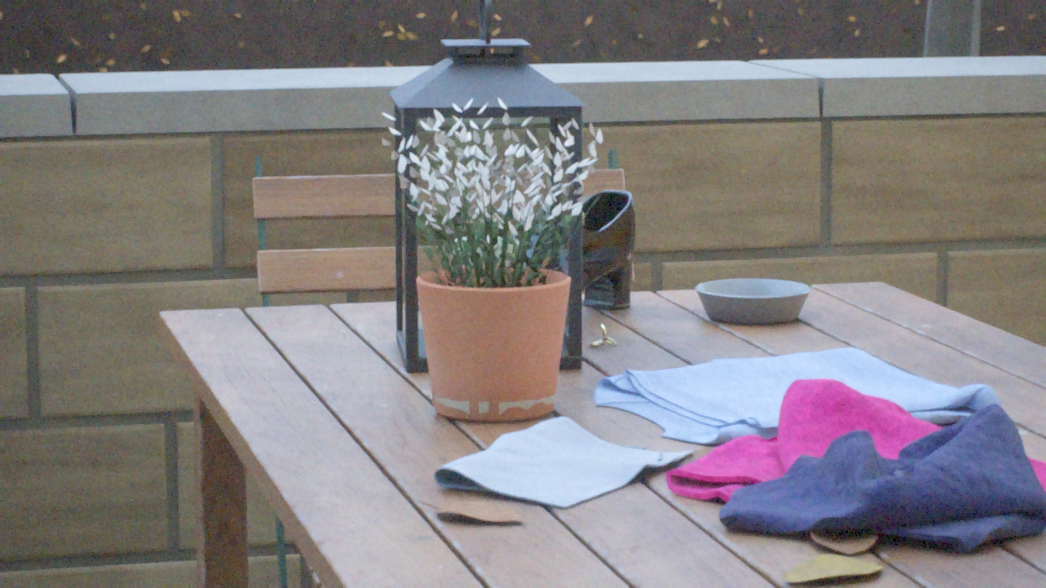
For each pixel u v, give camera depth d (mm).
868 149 3285
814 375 2156
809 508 1680
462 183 2068
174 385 3106
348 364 2257
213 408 2140
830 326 2447
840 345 2348
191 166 3074
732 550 1642
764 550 1632
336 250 2833
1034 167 3347
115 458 3101
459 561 1608
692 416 2028
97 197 3052
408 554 1624
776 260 3276
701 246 3248
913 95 3291
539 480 1802
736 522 1674
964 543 1616
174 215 3078
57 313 3059
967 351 2319
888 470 1698
